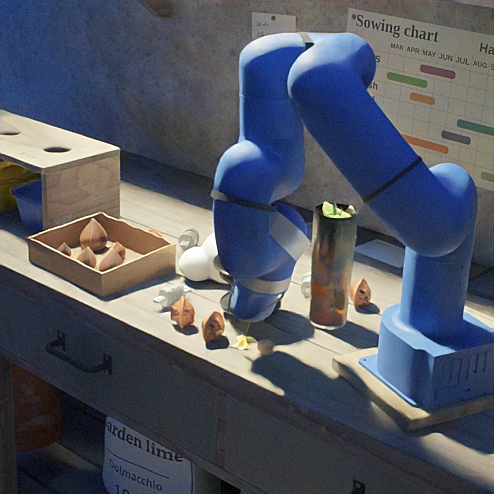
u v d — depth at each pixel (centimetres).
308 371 134.9
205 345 140.5
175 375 146.4
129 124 222.8
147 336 143.8
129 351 152.1
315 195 193.4
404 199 110.3
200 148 210.3
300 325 147.6
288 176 124.9
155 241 164.8
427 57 169.4
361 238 180.5
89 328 157.2
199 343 141.0
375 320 150.1
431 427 123.3
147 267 158.7
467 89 166.1
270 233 126.7
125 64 218.6
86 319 152.3
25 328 169.0
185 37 204.9
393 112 176.7
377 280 163.6
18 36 240.4
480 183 169.1
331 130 110.3
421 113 173.0
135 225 181.9
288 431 134.1
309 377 133.4
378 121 109.3
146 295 154.7
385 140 109.4
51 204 170.7
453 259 122.0
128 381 154.2
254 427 138.2
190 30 203.5
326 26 181.4
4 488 194.8
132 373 153.0
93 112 229.7
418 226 111.1
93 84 227.2
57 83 235.5
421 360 123.0
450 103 168.9
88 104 230.2
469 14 162.5
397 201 110.6
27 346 170.1
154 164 215.2
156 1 201.2
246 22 193.4
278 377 133.1
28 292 160.6
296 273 164.9
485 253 172.2
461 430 122.9
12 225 179.3
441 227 110.9
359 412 125.8
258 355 138.5
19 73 243.9
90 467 213.0
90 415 232.7
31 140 181.1
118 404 157.4
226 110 202.7
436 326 125.2
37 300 159.6
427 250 112.7
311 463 132.8
